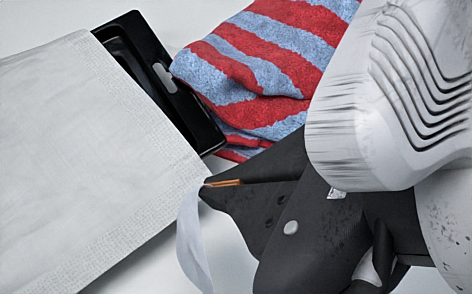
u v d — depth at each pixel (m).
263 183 0.250
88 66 0.464
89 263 0.400
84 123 0.445
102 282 0.433
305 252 0.189
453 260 0.157
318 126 0.129
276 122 0.457
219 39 0.476
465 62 0.142
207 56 0.442
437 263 0.162
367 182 0.127
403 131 0.122
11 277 0.391
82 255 0.399
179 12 0.551
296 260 0.190
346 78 0.129
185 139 0.425
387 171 0.123
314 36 0.472
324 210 0.196
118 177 0.415
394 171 0.123
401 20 0.134
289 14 0.492
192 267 0.329
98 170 0.420
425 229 0.159
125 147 0.426
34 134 0.445
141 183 0.413
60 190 0.417
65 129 0.445
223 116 0.447
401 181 0.126
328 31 0.472
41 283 0.395
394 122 0.121
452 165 0.150
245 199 0.250
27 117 0.451
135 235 0.407
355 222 0.186
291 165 0.243
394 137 0.120
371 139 0.120
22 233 0.405
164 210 0.412
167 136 0.426
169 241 0.446
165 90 0.448
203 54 0.441
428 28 0.132
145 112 0.436
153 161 0.419
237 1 0.556
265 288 0.194
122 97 0.448
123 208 0.408
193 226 0.303
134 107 0.439
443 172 0.153
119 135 0.431
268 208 0.232
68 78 0.460
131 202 0.409
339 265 0.187
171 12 0.552
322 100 0.131
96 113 0.447
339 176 0.130
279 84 0.452
